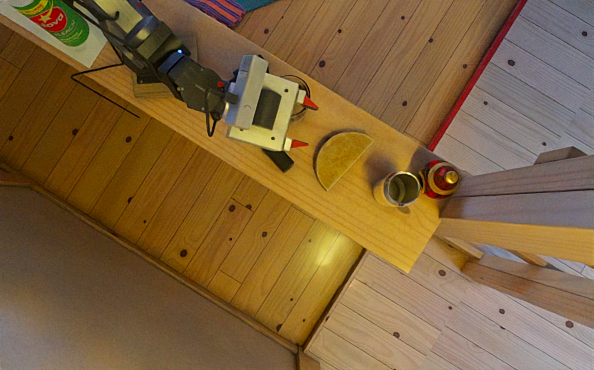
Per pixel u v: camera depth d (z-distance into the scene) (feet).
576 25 5.861
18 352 2.603
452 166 2.545
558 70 5.837
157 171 5.974
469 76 6.031
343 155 2.760
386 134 2.862
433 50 6.045
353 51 6.043
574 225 1.477
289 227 5.946
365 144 2.767
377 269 5.730
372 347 5.690
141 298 4.442
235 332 5.111
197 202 5.958
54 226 4.923
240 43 2.885
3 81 6.021
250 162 2.854
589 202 1.476
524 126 5.807
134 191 5.963
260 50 2.883
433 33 6.054
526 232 1.889
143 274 5.145
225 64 2.879
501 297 5.717
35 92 6.015
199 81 1.864
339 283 5.917
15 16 2.887
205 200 5.960
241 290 5.912
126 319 3.816
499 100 5.820
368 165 2.854
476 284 5.724
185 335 4.219
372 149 2.858
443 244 5.744
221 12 5.968
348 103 2.870
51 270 3.860
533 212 1.775
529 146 5.796
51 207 5.487
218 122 2.864
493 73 5.834
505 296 5.718
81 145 5.987
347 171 2.853
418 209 2.843
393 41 6.049
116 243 5.651
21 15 2.888
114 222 5.946
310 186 2.848
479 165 5.785
